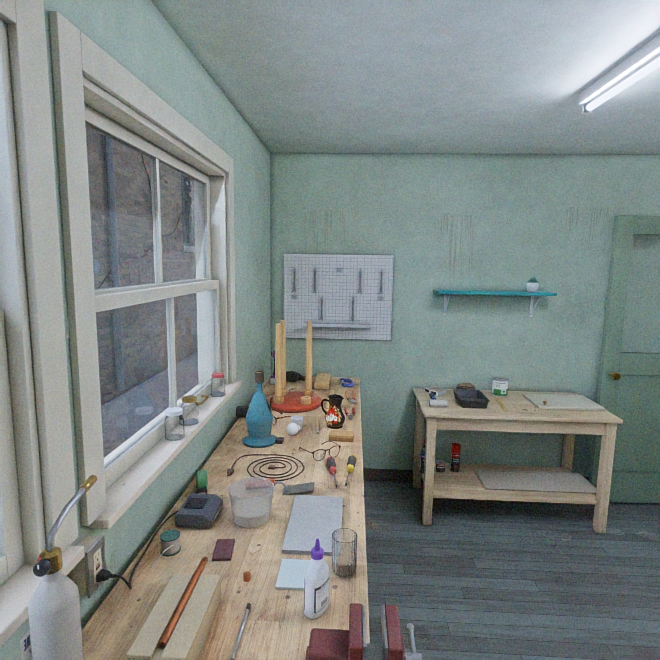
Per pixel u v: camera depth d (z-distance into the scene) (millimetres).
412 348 3473
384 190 3326
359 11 1421
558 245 3313
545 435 3510
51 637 755
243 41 1629
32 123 865
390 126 2625
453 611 2284
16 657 881
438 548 2785
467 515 3154
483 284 3380
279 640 982
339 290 3420
